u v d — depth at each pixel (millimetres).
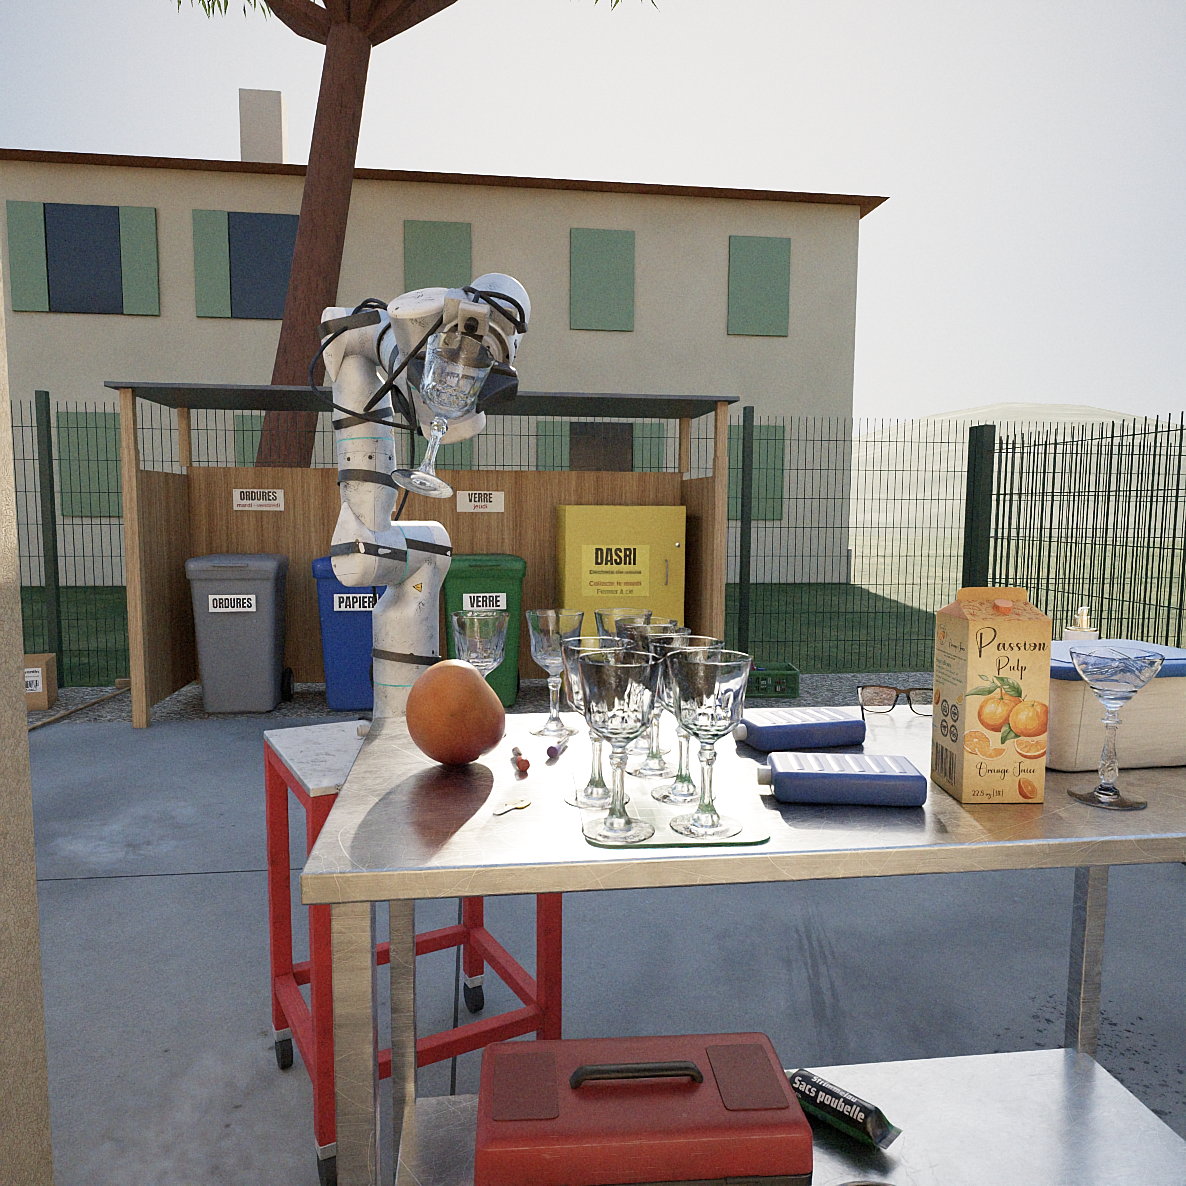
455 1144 1262
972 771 956
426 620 1665
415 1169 1214
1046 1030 2004
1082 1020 1479
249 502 5494
